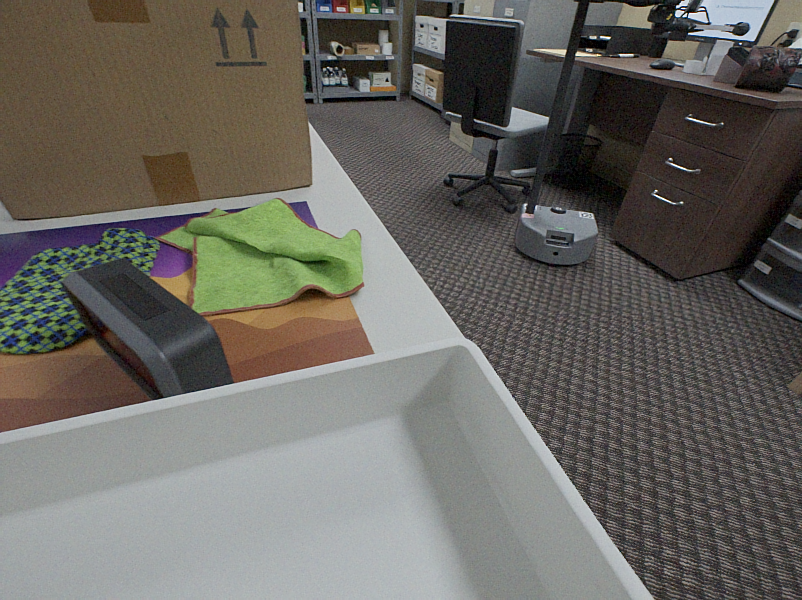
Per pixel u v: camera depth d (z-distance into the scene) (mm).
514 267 1805
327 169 626
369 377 229
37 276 354
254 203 517
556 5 2283
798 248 1564
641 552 885
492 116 1920
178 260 399
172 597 179
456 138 3254
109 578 184
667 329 1502
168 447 210
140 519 205
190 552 194
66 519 203
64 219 462
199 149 480
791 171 1549
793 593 835
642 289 1707
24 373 278
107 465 204
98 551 193
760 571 865
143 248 376
